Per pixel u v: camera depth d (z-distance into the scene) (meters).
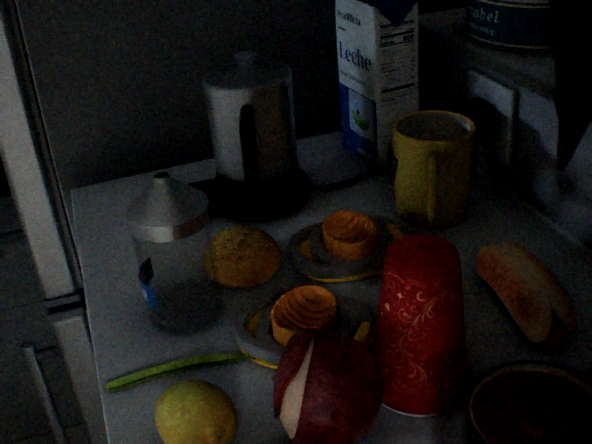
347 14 0.781
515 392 0.376
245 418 0.493
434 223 0.691
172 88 0.862
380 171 0.808
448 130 0.715
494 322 0.563
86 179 0.875
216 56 0.863
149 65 0.840
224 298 0.622
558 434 0.346
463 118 0.694
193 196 0.547
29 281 2.287
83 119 0.841
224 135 0.703
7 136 0.817
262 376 0.530
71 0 0.775
